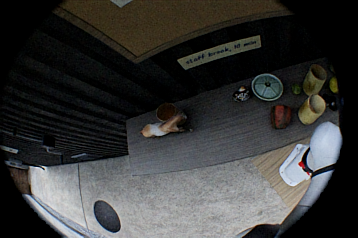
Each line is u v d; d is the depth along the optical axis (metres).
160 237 1.357
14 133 0.608
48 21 0.194
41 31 0.200
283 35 0.310
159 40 0.322
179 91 0.602
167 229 1.369
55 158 1.935
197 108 0.621
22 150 1.295
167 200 1.509
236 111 0.540
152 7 0.225
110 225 1.749
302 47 0.345
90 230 1.927
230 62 0.454
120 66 0.436
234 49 0.390
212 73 0.525
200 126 0.592
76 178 2.453
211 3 0.220
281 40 0.333
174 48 0.376
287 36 0.310
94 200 2.054
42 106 0.536
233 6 0.223
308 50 0.372
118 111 0.709
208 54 0.409
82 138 1.042
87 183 2.241
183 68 0.492
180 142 0.612
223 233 1.080
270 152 0.567
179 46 0.371
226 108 0.562
